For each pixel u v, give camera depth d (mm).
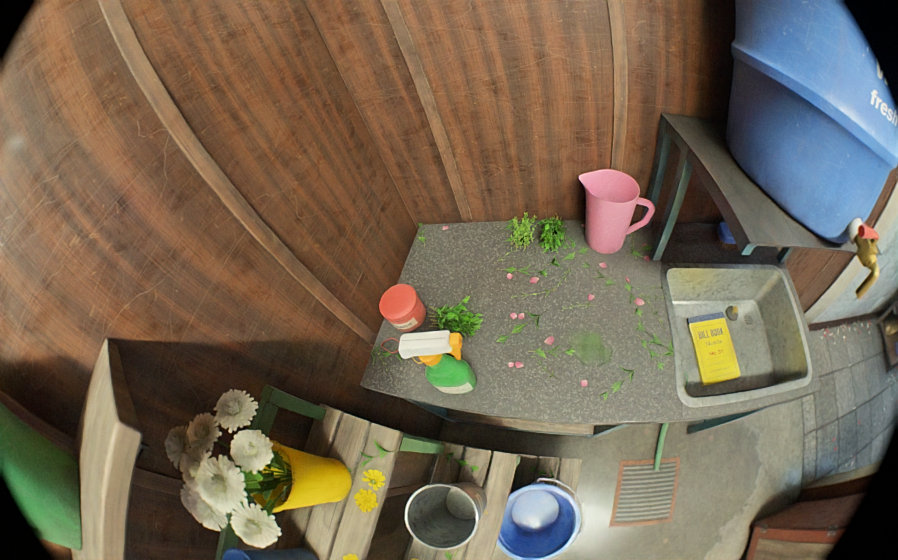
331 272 546
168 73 184
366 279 659
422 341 361
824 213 96
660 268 519
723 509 395
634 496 660
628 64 343
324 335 524
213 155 289
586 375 451
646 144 457
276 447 298
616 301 518
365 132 627
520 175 638
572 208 669
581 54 366
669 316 446
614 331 481
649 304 483
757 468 402
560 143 536
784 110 106
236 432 309
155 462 167
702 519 428
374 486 339
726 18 156
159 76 173
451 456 572
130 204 182
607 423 388
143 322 202
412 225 877
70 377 88
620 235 539
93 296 137
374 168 674
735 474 464
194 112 243
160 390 209
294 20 357
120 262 174
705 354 455
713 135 303
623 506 653
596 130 481
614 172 528
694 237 524
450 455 574
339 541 281
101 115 113
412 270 759
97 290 143
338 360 559
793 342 261
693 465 615
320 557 261
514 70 436
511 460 526
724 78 253
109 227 157
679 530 457
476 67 450
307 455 310
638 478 704
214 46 234
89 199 126
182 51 189
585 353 478
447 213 810
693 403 325
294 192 446
